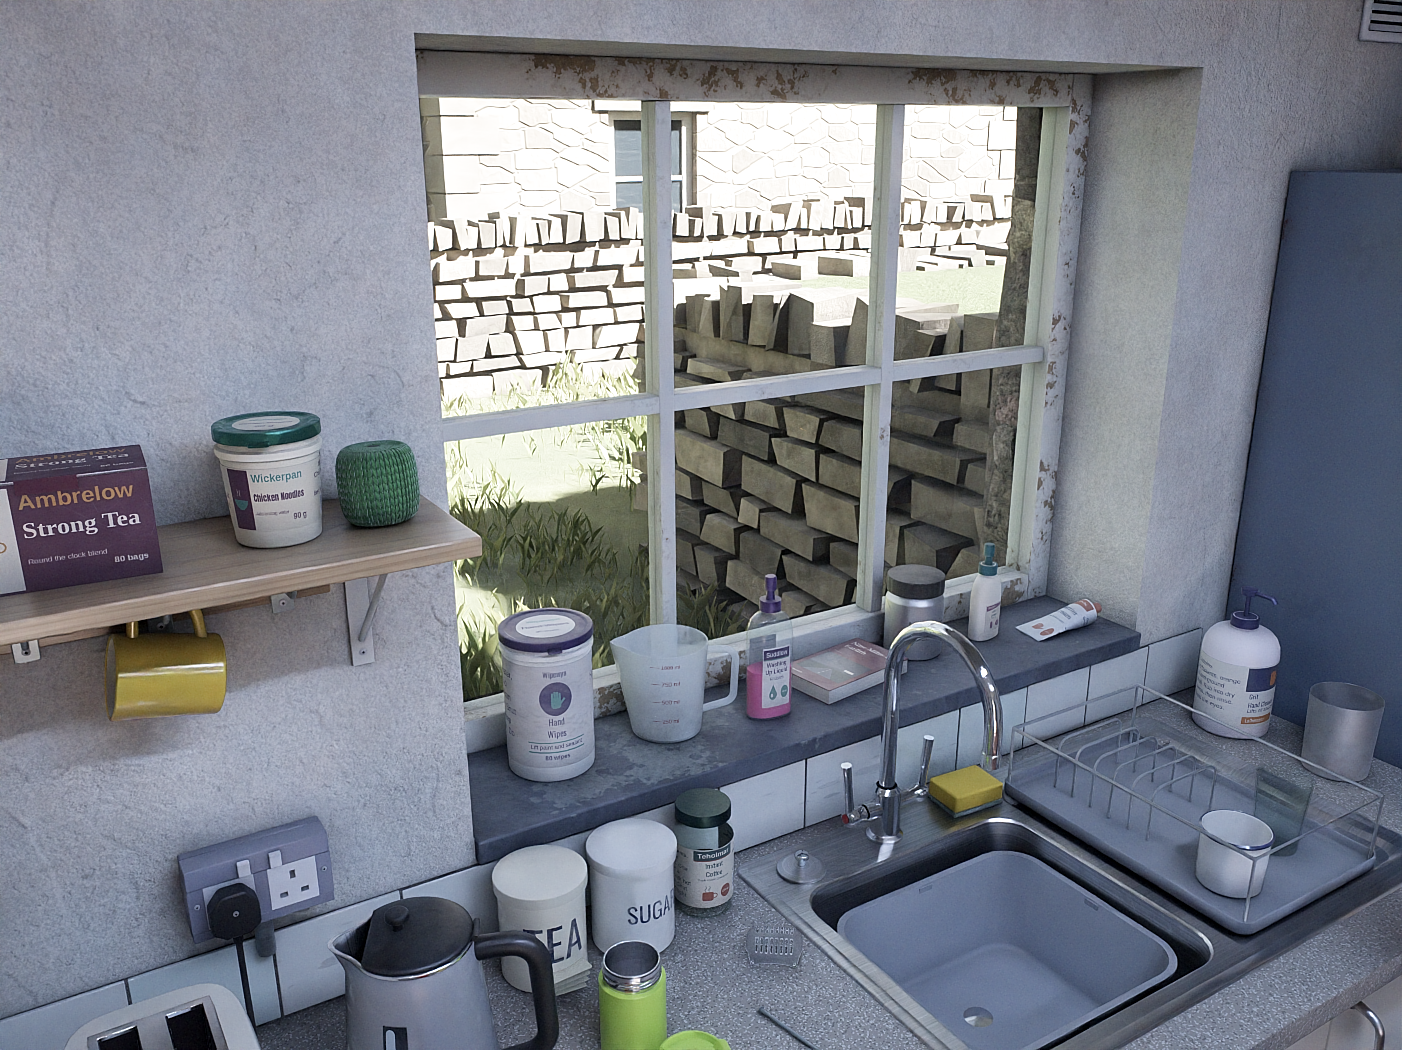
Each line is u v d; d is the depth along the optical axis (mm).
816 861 1619
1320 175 1865
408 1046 1111
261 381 1153
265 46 1077
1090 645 1958
